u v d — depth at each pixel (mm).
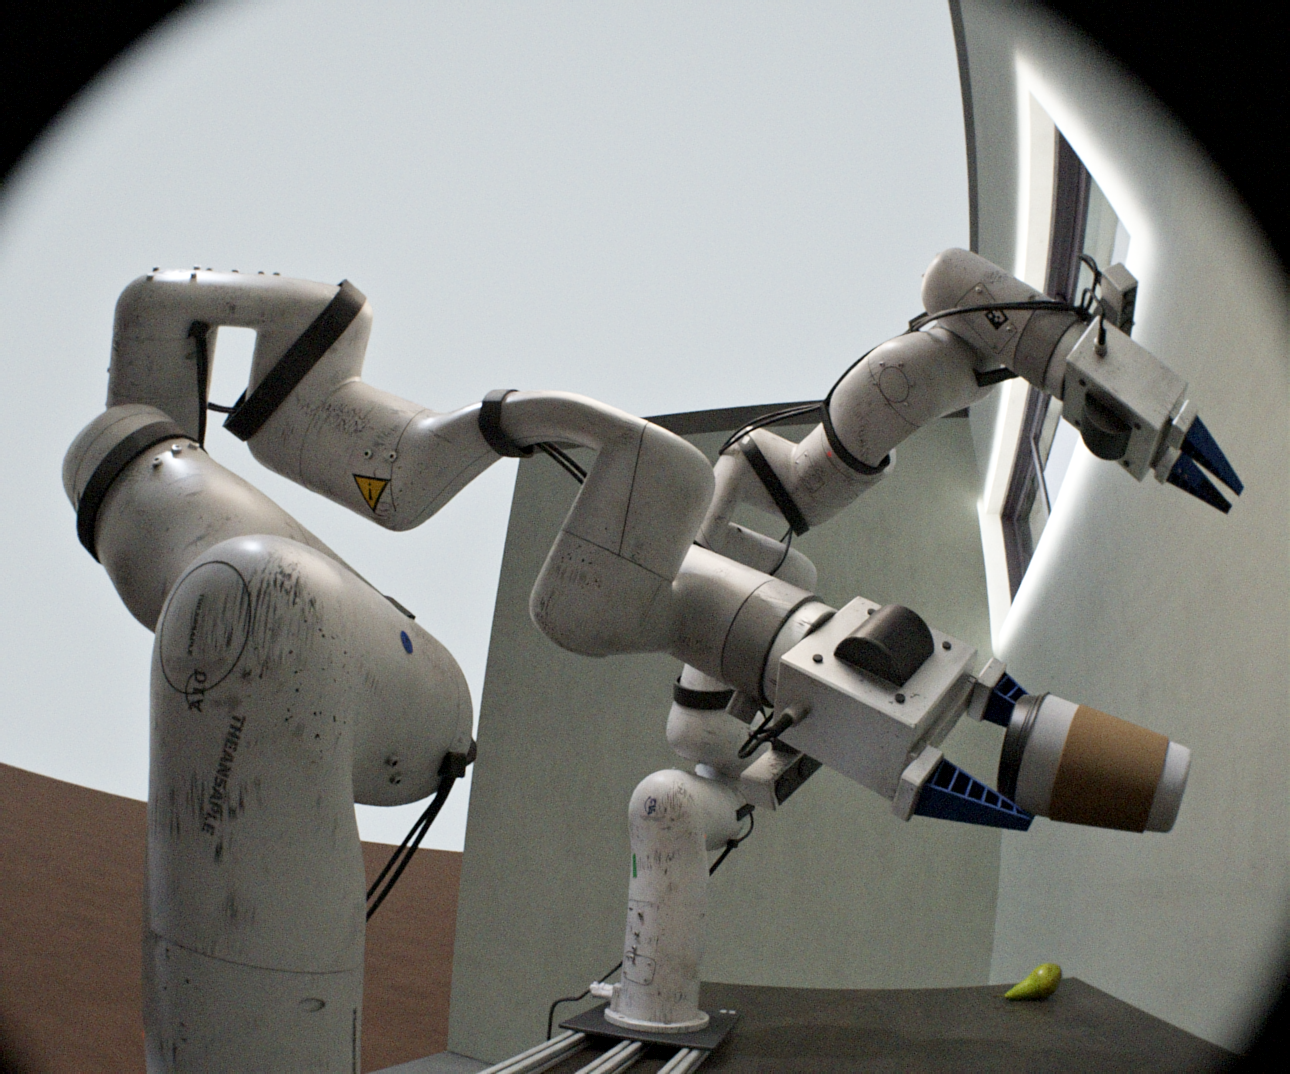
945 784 326
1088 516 1230
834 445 606
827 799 2518
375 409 412
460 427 397
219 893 189
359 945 230
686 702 811
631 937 757
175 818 195
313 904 208
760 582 423
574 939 2677
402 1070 2299
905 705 333
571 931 2693
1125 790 254
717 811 810
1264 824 477
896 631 354
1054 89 733
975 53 1066
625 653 418
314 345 390
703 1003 961
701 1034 687
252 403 399
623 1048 640
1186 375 647
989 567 2549
